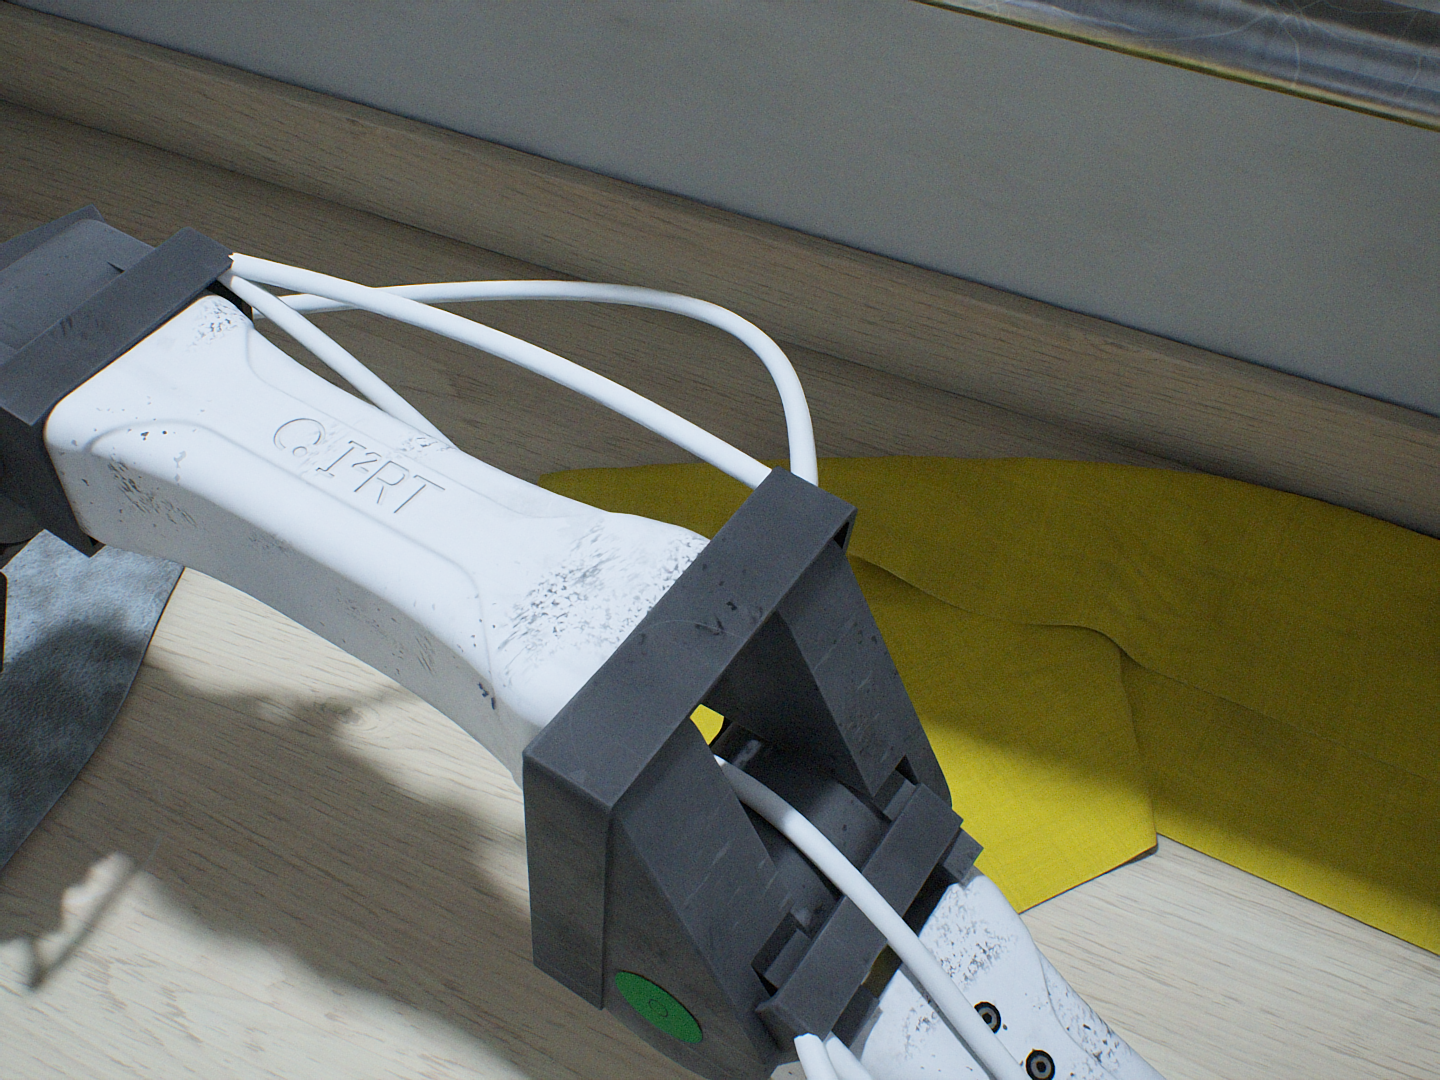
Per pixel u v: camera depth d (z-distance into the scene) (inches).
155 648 29.07
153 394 16.09
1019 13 14.67
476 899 26.00
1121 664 29.30
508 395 33.47
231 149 37.48
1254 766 27.94
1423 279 28.04
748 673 15.15
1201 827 27.11
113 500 16.59
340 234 36.70
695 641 13.64
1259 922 26.07
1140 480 31.35
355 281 35.67
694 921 13.62
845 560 14.67
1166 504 31.18
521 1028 24.62
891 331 33.18
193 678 28.67
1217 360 30.73
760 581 14.04
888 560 29.83
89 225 17.98
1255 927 26.01
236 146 37.32
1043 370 32.26
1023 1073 14.81
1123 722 27.95
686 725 13.35
